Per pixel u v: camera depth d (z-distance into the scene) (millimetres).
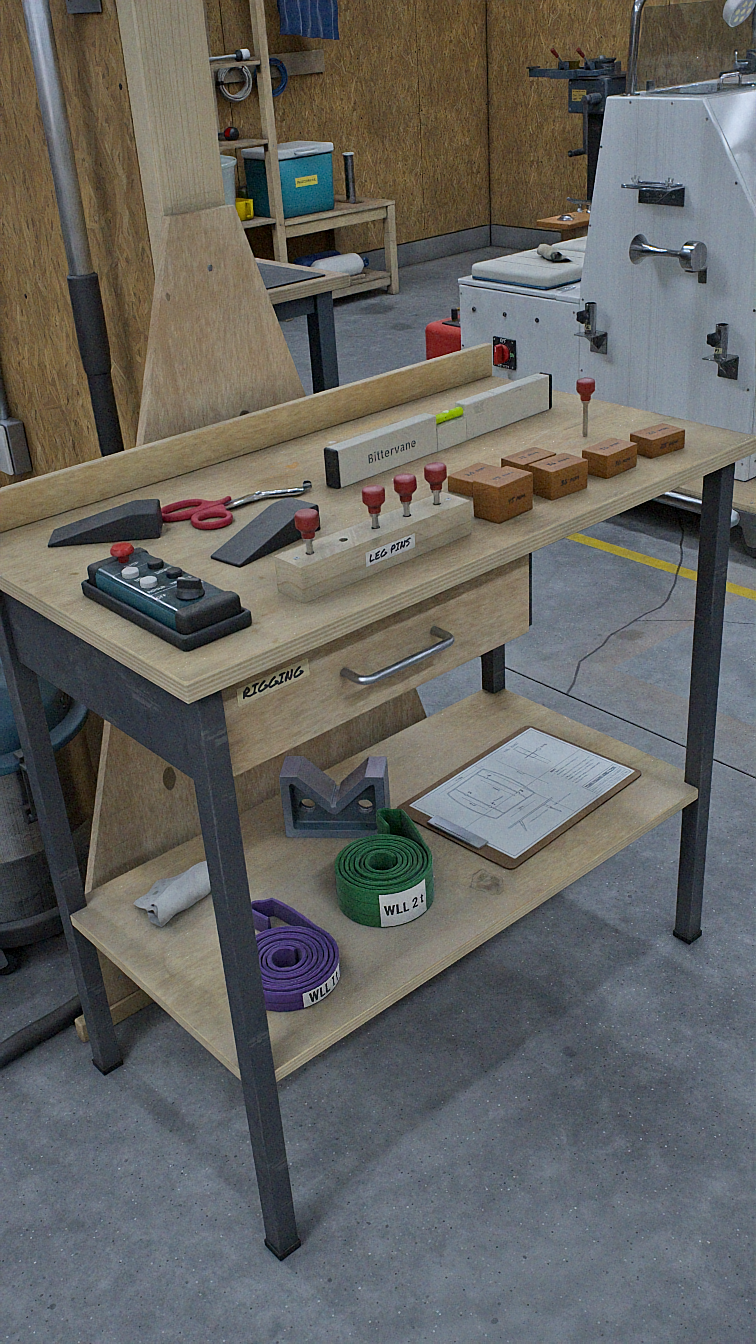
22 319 1992
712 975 1980
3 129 1820
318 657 1306
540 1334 1475
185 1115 1797
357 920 1675
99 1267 1589
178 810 1909
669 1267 1541
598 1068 1826
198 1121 1786
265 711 1281
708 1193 1630
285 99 6223
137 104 1545
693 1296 1505
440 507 1394
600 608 3140
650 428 1635
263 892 1749
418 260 7126
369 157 6669
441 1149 1717
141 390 1790
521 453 1611
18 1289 1569
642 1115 1747
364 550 1324
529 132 6940
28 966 2097
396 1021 1934
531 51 6737
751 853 2243
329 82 6358
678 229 3235
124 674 1324
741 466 3350
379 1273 1558
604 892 2174
